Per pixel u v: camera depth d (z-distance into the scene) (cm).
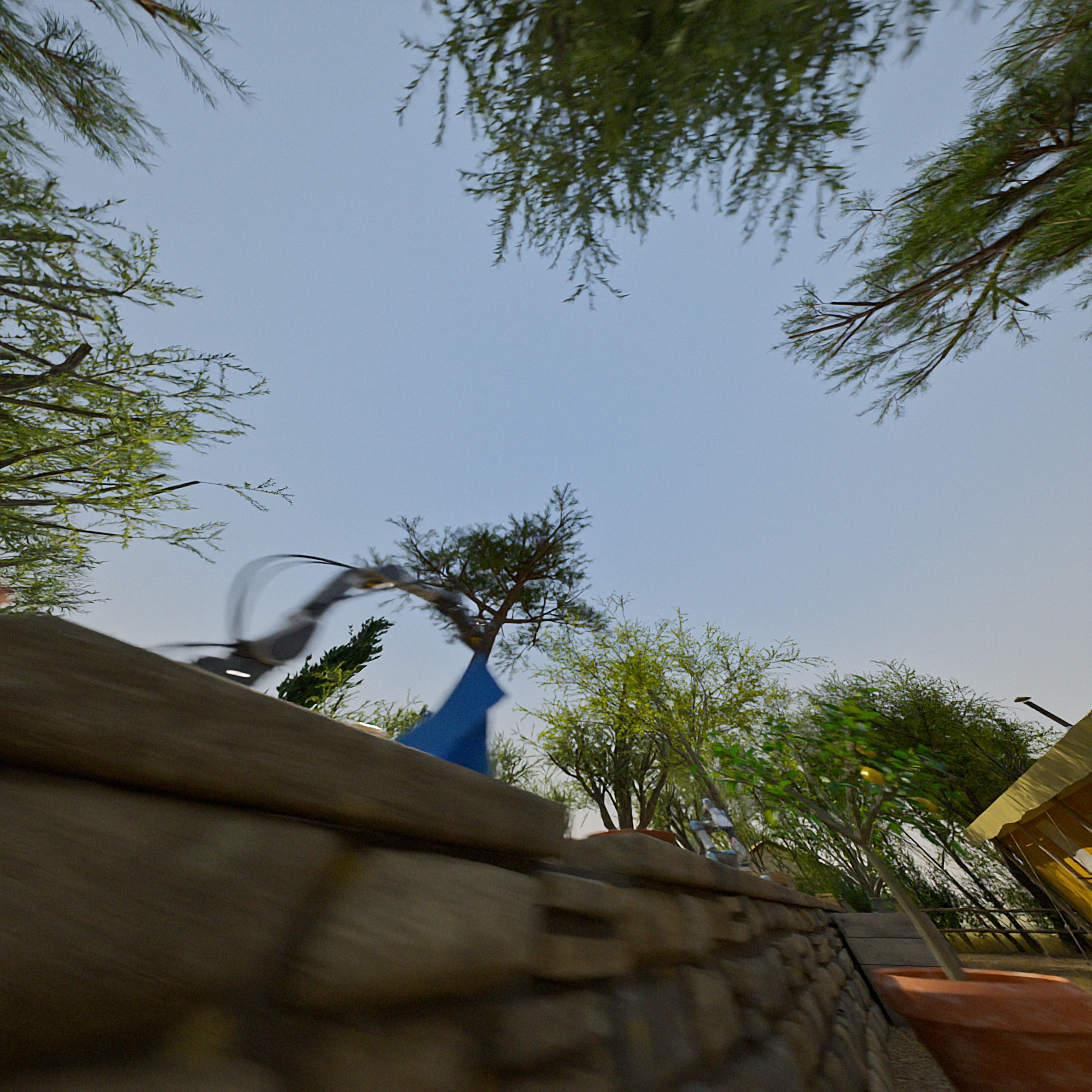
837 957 216.4
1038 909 691.3
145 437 228.9
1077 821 438.8
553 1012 31.5
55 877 14.8
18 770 17.5
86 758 16.9
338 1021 21.5
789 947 118.2
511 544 1033.5
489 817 35.6
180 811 19.1
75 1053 14.6
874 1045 151.9
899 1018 222.6
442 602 82.4
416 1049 22.9
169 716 19.7
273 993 20.0
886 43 105.9
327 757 25.6
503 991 31.1
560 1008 32.4
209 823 19.6
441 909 27.1
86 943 14.6
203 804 20.5
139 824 17.4
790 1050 70.8
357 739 28.2
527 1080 28.8
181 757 19.3
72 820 15.9
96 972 14.4
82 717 17.0
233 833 20.0
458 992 26.5
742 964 79.0
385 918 23.8
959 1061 79.1
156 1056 16.1
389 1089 20.5
